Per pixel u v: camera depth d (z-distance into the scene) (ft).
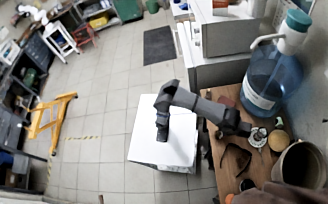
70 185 5.083
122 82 7.075
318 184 1.325
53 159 5.822
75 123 6.525
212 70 3.223
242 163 2.296
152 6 9.182
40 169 5.691
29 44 7.685
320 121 1.575
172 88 1.717
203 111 1.620
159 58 7.318
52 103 5.891
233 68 3.185
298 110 2.115
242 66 3.131
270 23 2.431
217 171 2.334
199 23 2.477
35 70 8.294
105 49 8.815
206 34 2.558
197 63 3.099
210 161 4.629
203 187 4.282
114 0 8.075
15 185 4.335
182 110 3.127
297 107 2.136
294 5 1.592
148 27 8.968
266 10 2.412
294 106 2.224
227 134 1.837
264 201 0.842
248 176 2.168
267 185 1.230
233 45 2.775
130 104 6.358
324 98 1.460
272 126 2.453
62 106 6.883
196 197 4.175
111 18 10.054
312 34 1.446
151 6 9.175
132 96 6.541
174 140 2.857
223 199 2.091
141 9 9.476
